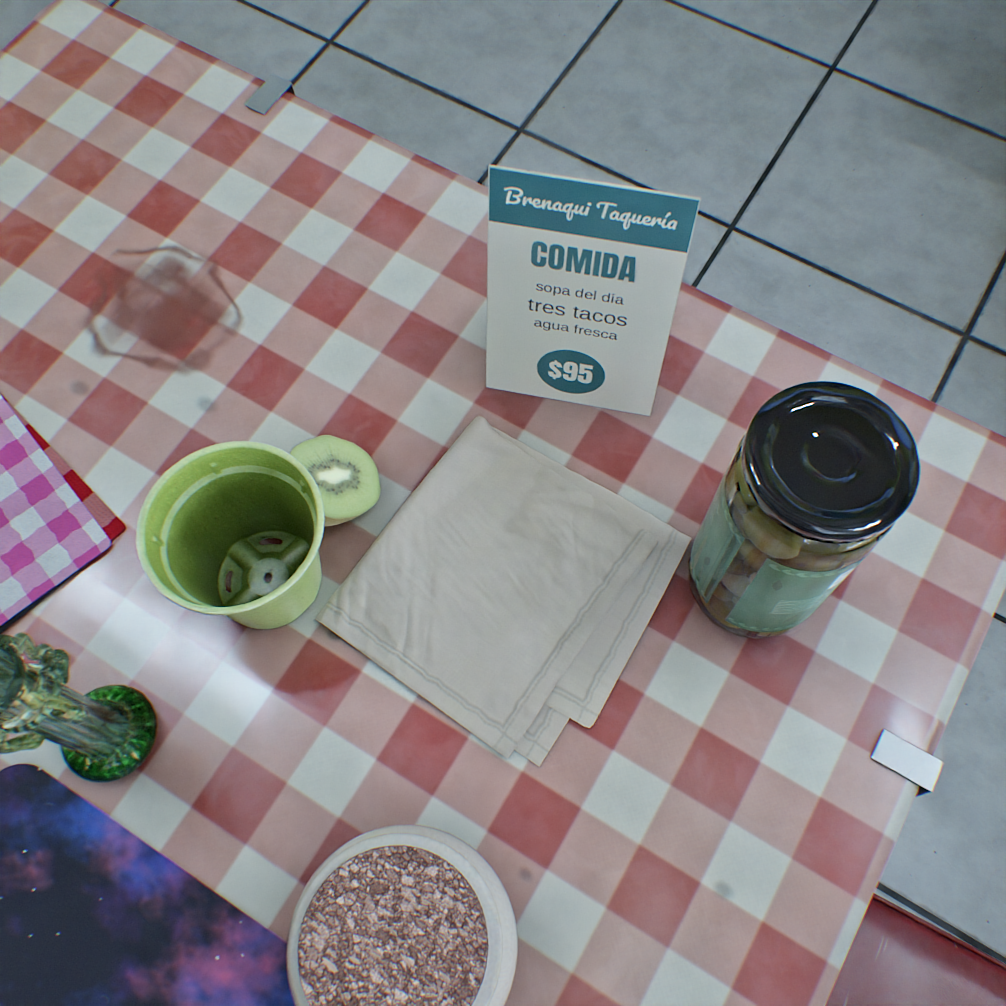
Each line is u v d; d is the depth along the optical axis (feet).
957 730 4.174
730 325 2.087
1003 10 5.802
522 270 1.750
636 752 1.743
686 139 5.449
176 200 2.235
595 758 1.740
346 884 1.337
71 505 1.931
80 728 1.560
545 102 5.567
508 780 1.727
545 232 1.669
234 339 2.088
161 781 1.733
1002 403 4.782
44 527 1.914
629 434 1.989
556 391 1.998
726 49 5.708
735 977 1.601
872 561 1.877
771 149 5.415
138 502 1.944
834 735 1.751
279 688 1.795
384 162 2.271
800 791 1.714
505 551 1.878
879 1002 2.442
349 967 1.296
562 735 1.756
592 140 5.455
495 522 1.902
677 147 5.428
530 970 1.608
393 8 5.868
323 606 1.855
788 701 1.775
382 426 2.003
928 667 1.796
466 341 2.080
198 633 1.837
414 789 1.723
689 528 1.908
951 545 1.888
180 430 2.005
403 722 1.769
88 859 1.679
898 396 2.016
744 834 1.687
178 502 1.699
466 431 1.959
